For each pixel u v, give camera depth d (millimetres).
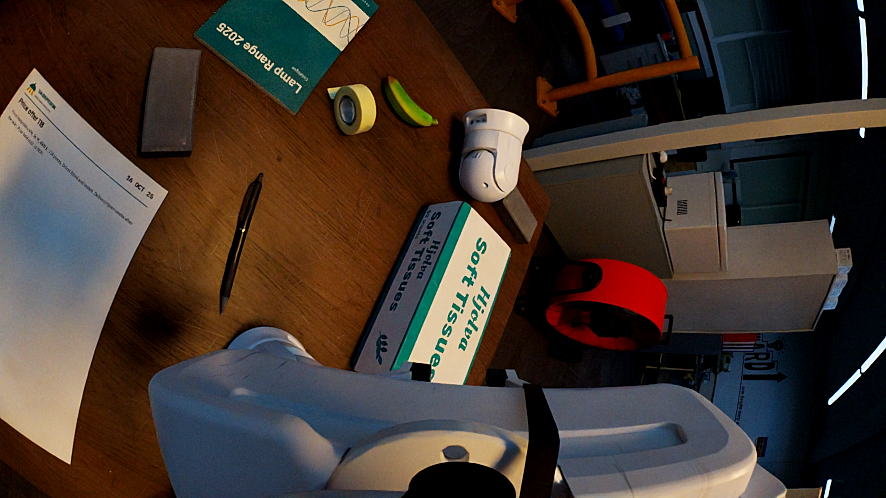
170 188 250
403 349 349
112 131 203
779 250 1556
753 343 2130
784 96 2887
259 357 124
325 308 364
